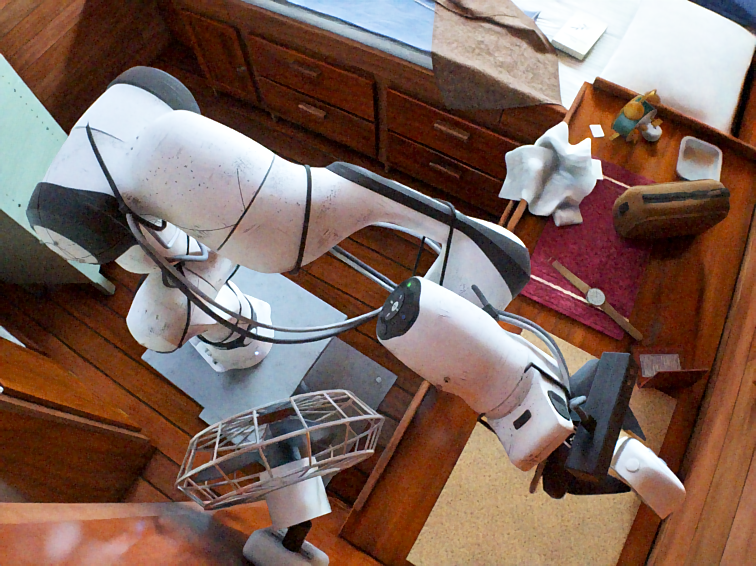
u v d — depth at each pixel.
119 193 0.423
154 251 0.435
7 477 1.080
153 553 0.285
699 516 0.722
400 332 0.450
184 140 0.405
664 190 0.940
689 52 1.304
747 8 1.464
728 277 0.997
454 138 1.676
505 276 0.520
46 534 0.221
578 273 1.005
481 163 1.711
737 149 1.119
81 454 1.324
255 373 1.071
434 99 1.596
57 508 0.259
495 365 0.454
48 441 1.169
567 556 0.801
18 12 1.746
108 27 2.159
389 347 0.466
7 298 1.987
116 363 1.857
